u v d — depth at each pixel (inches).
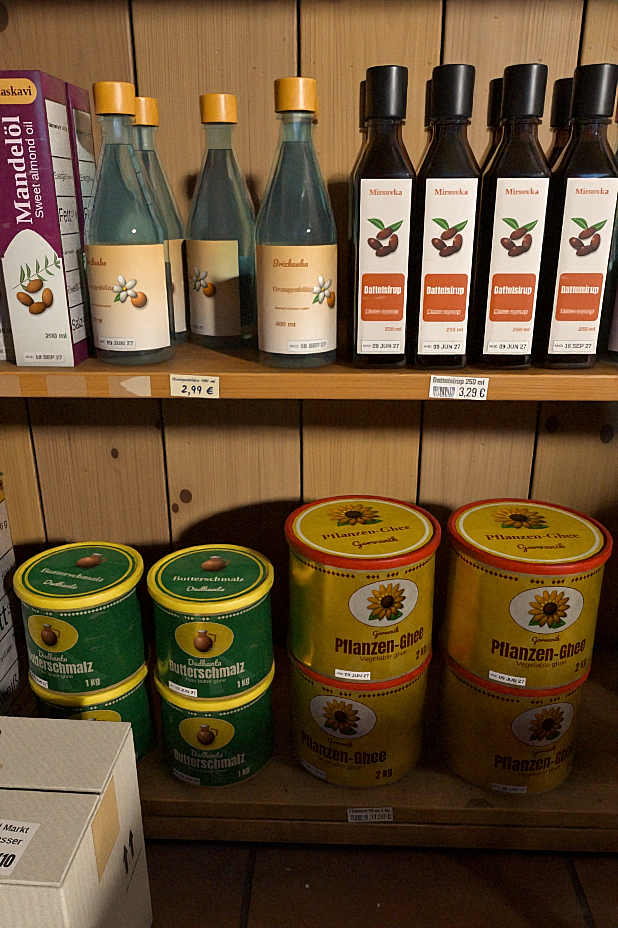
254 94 29.99
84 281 24.44
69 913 18.90
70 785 21.39
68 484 36.52
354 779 29.32
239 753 29.25
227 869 29.15
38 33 29.52
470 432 34.74
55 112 21.81
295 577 27.84
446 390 22.67
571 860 29.57
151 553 37.71
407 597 26.77
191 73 29.81
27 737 23.31
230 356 25.19
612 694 35.11
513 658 26.81
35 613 27.43
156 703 34.60
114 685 28.77
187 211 31.71
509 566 25.57
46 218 22.06
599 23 28.63
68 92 22.88
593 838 28.75
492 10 28.62
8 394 23.30
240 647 27.63
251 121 30.35
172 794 29.30
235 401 34.65
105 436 35.54
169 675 28.31
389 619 26.72
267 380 22.81
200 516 36.85
